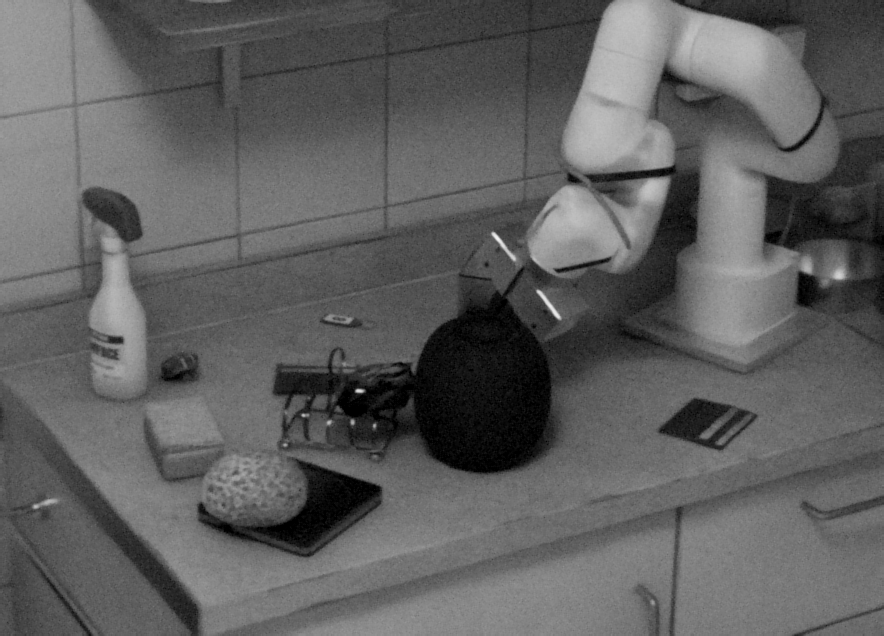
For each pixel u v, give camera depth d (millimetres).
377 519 2608
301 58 2982
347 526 2585
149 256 2975
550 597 2699
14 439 2921
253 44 2943
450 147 3137
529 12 3123
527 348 2666
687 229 3330
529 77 3159
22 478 2922
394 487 2671
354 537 2573
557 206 2697
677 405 2860
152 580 2547
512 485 2680
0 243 2870
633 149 2693
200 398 2757
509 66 3138
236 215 3015
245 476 2537
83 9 2817
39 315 2906
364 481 2644
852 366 2962
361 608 2573
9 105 2814
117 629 2713
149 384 2880
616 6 2696
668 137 2722
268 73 2967
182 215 2978
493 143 3168
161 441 2665
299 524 2560
